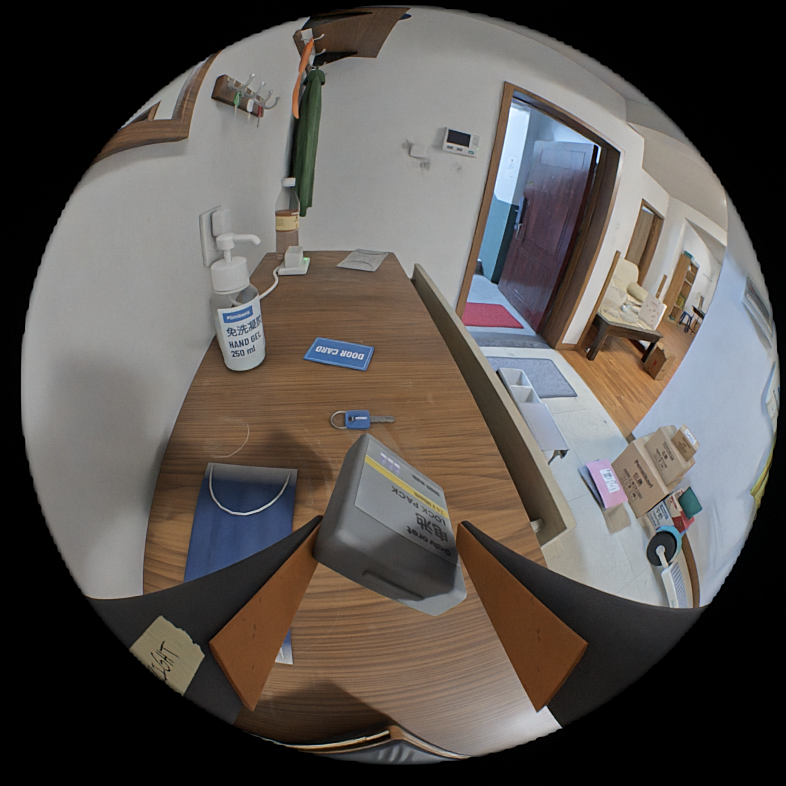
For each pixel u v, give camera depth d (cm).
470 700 10.9
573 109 94.5
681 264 373.4
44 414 6.3
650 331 227.9
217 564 16.6
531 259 249.7
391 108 99.2
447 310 58.6
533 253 245.1
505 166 268.2
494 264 330.4
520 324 262.6
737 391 70.6
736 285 60.0
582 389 199.2
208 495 20.8
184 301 29.8
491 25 42.0
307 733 6.6
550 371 209.1
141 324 20.4
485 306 279.1
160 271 22.7
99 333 13.7
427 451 28.7
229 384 31.6
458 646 14.9
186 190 23.5
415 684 12.2
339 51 59.3
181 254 26.9
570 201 178.8
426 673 13.0
